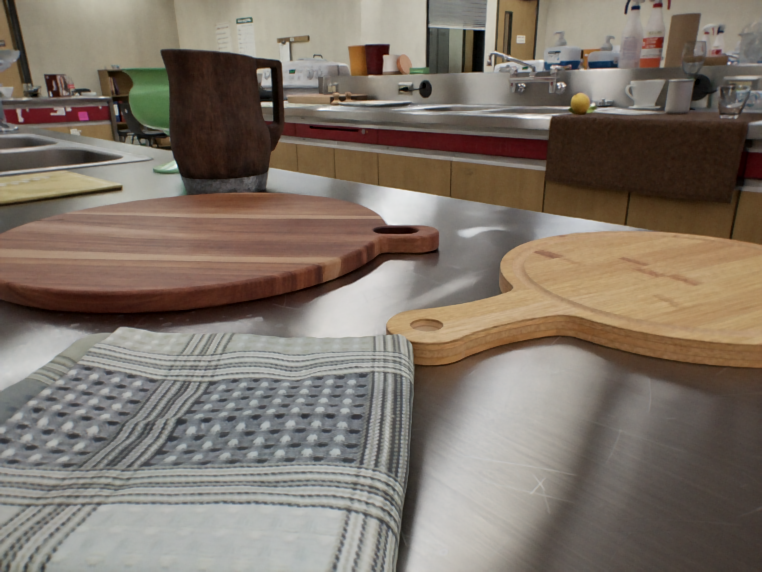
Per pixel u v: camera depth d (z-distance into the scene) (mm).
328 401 241
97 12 8567
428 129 2426
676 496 215
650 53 2522
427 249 511
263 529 167
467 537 198
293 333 357
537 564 186
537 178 2113
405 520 206
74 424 231
